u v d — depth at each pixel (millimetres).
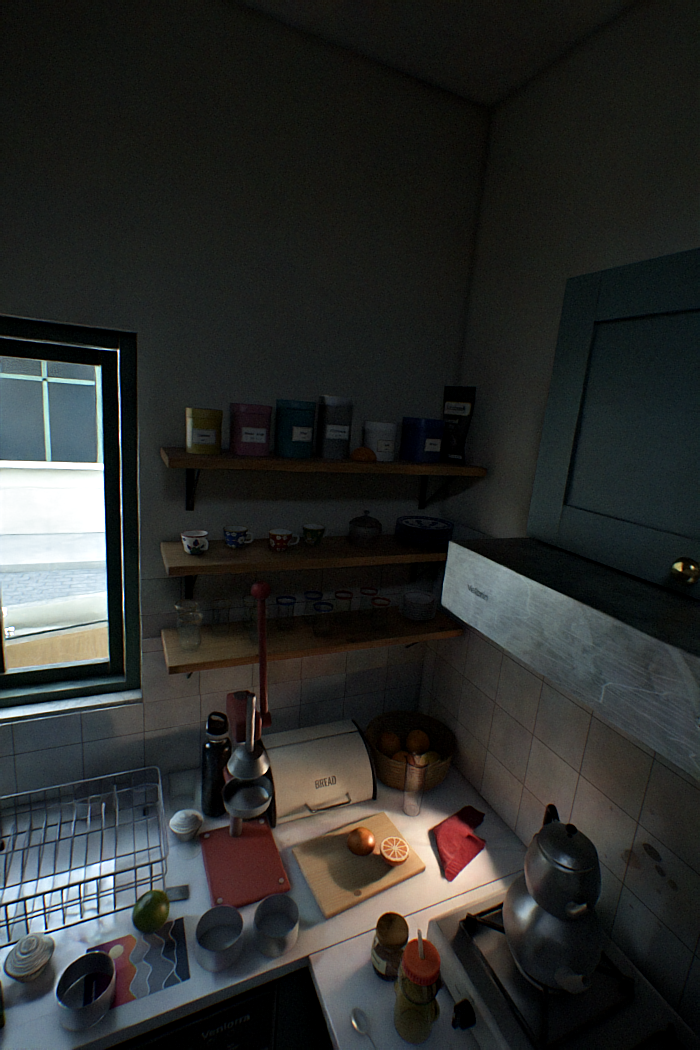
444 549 1471
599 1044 841
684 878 949
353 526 1402
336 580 1554
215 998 947
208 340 1242
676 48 939
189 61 1093
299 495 1438
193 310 1212
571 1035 842
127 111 1069
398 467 1307
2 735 1254
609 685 560
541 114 1238
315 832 1312
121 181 1094
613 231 1065
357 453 1288
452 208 1422
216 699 1473
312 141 1231
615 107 1055
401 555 1377
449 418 1464
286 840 1280
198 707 1455
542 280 1246
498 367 1399
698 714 473
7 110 992
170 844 1239
